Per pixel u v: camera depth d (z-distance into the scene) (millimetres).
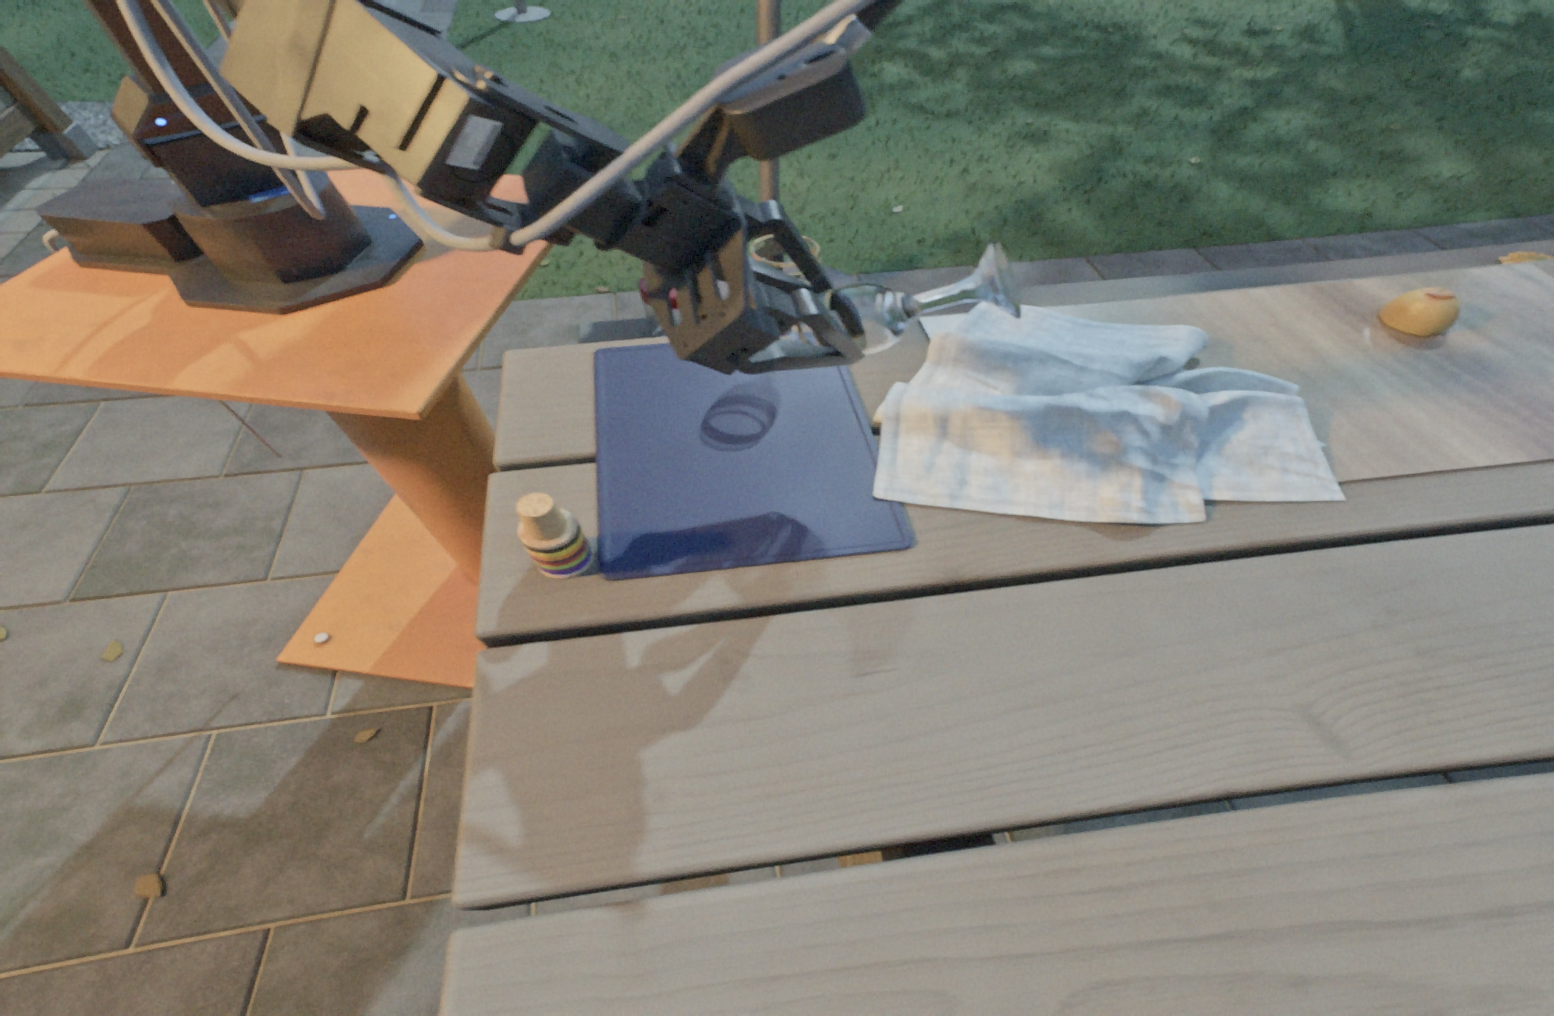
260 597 1228
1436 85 2646
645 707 370
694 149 292
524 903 332
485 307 640
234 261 634
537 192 296
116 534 1320
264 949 894
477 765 350
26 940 905
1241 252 1954
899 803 338
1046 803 337
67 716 1089
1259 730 361
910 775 346
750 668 385
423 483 925
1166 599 412
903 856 362
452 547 1089
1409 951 300
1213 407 468
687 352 307
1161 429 448
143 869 951
